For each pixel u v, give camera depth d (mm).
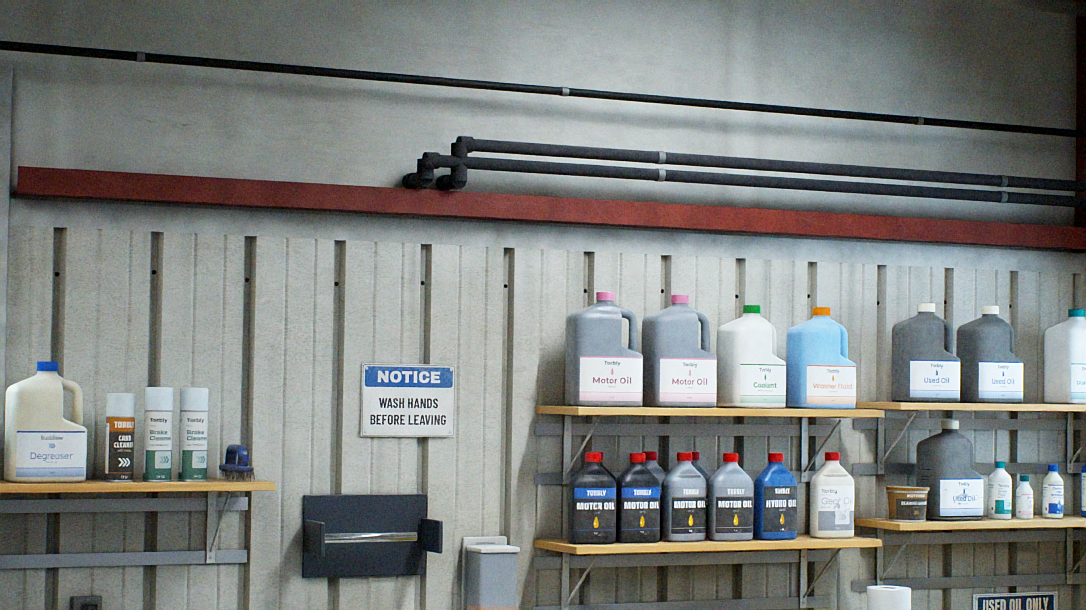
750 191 5739
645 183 5597
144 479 4841
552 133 5476
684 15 5658
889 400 5898
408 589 5252
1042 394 6133
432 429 5287
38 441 4692
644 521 5330
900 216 5948
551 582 5425
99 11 4965
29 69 4892
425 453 5293
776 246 5751
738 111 5727
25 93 4887
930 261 5973
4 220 4839
